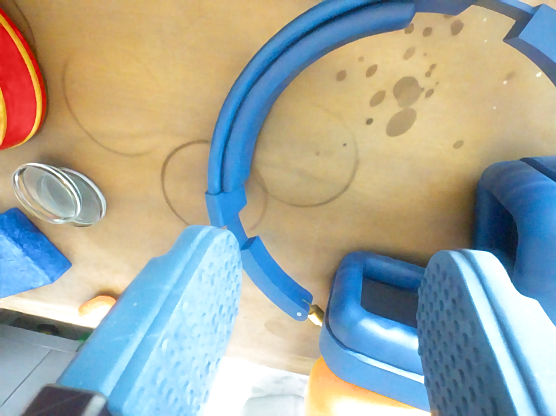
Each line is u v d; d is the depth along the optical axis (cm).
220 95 16.7
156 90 17.1
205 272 6.9
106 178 20.8
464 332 6.1
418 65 14.5
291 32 11.7
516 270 11.7
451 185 17.2
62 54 16.9
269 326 26.2
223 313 8.3
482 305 5.8
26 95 16.7
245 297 24.8
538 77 14.0
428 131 15.9
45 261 24.1
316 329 25.4
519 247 11.4
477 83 14.5
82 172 20.9
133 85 17.2
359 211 19.0
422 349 8.5
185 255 6.9
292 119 16.7
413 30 13.8
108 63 16.8
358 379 15.0
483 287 6.1
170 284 6.2
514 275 12.0
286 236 20.9
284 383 50.5
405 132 16.1
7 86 15.6
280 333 26.4
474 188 17.1
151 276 6.4
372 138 16.6
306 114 16.5
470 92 14.7
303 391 50.8
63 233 24.3
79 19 15.8
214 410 59.3
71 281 27.3
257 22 14.6
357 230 19.8
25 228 23.5
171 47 15.8
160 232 22.6
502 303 5.7
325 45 12.1
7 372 165.7
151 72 16.6
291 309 18.4
